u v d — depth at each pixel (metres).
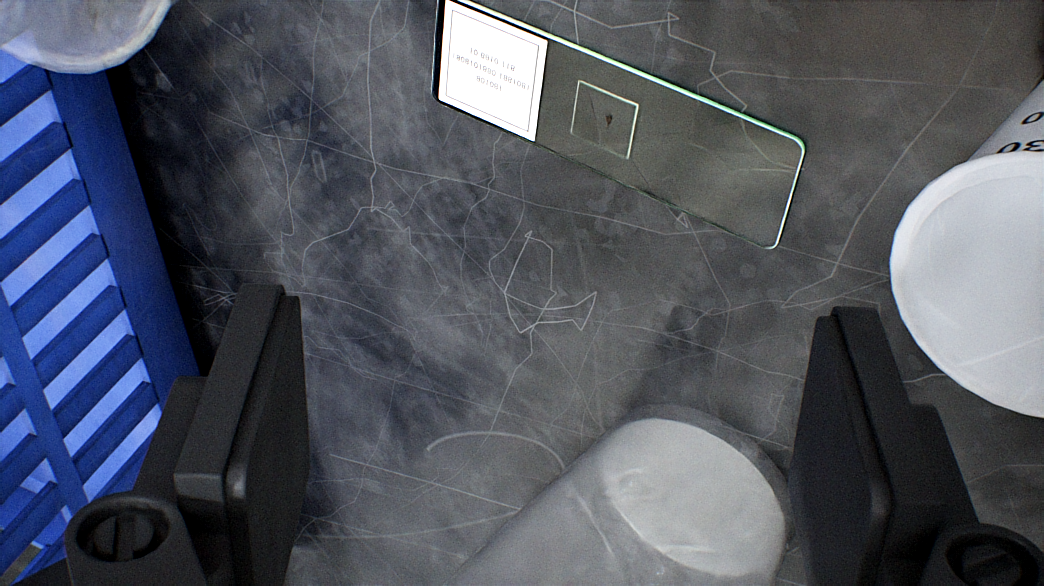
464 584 0.378
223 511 0.145
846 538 0.156
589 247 0.281
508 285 0.300
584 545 0.339
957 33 0.213
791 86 0.235
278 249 0.337
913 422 0.154
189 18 0.307
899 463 0.148
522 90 0.265
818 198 0.245
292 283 0.342
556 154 0.270
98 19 0.324
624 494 0.319
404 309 0.324
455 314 0.315
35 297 0.317
